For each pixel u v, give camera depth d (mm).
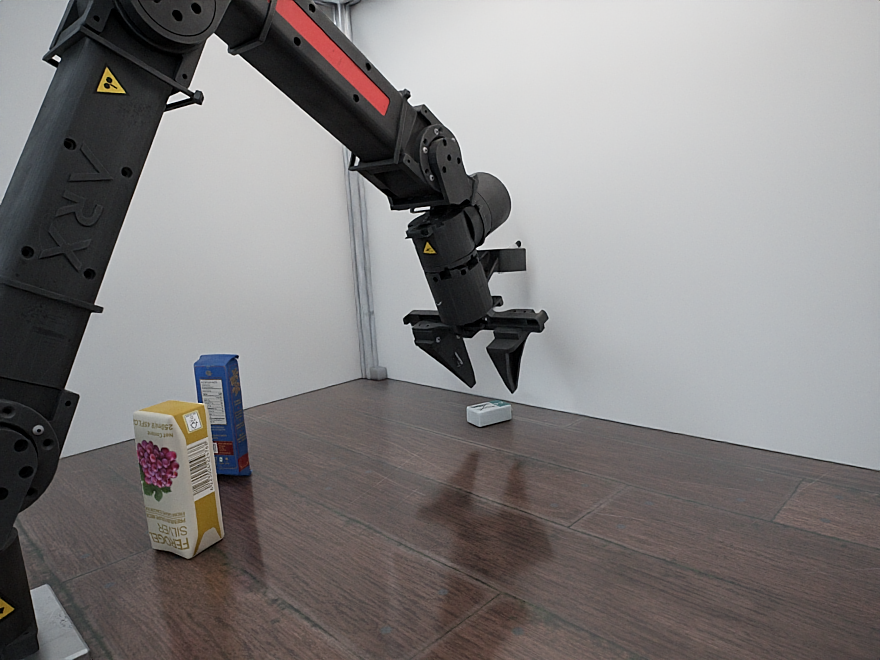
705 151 518
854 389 466
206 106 702
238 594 353
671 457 520
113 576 380
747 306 514
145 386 673
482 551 386
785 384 502
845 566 340
